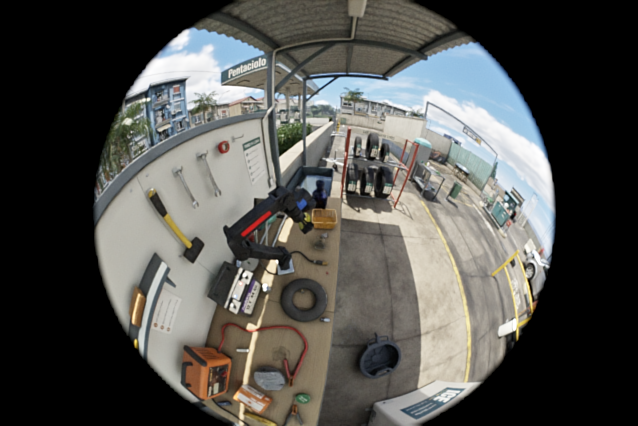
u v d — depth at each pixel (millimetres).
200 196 405
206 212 452
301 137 3388
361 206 2591
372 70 923
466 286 1155
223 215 575
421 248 1843
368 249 1853
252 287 503
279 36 255
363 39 314
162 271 147
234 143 550
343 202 2656
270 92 652
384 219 2342
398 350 700
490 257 1413
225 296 387
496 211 2294
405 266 1619
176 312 190
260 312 495
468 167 4885
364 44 335
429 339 765
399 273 1545
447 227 2230
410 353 703
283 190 426
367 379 556
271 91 647
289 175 1636
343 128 13663
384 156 2002
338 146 6132
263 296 563
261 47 328
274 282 630
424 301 1185
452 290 1190
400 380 442
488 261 1355
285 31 211
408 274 1520
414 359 620
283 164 1552
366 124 18495
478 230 2148
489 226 2284
